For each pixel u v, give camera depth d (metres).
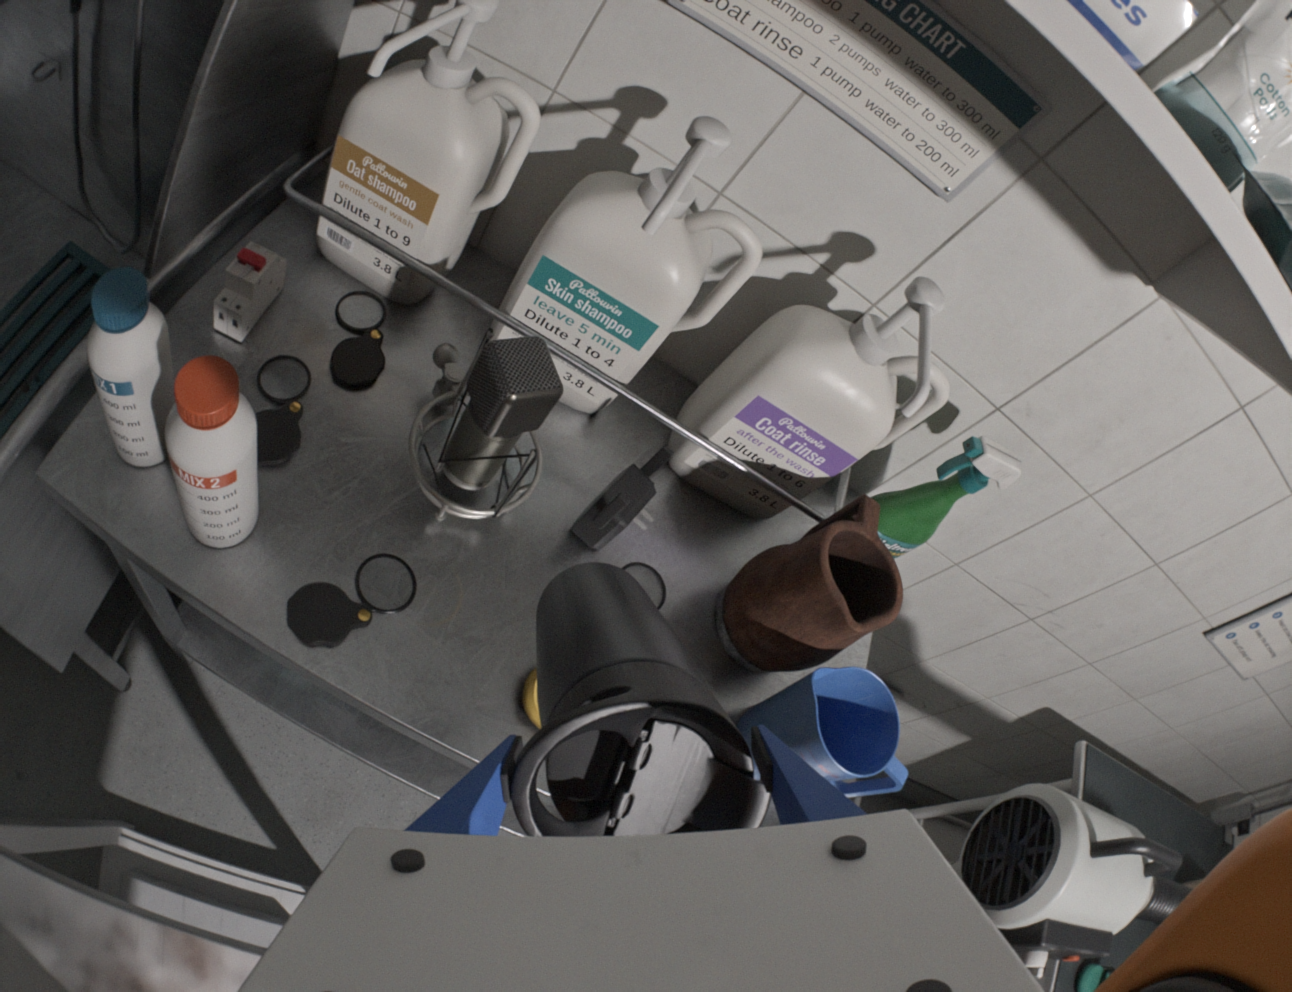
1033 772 1.548
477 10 0.473
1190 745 1.249
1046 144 0.519
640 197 0.588
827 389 0.654
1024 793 0.614
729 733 0.224
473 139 0.564
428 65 0.520
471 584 0.640
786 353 0.649
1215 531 0.783
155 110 0.707
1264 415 0.622
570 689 0.252
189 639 1.025
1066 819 0.551
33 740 0.904
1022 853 0.573
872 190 0.622
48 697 0.959
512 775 0.201
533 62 0.606
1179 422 0.685
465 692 0.595
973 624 1.124
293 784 1.179
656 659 0.259
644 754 0.225
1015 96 0.485
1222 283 0.474
